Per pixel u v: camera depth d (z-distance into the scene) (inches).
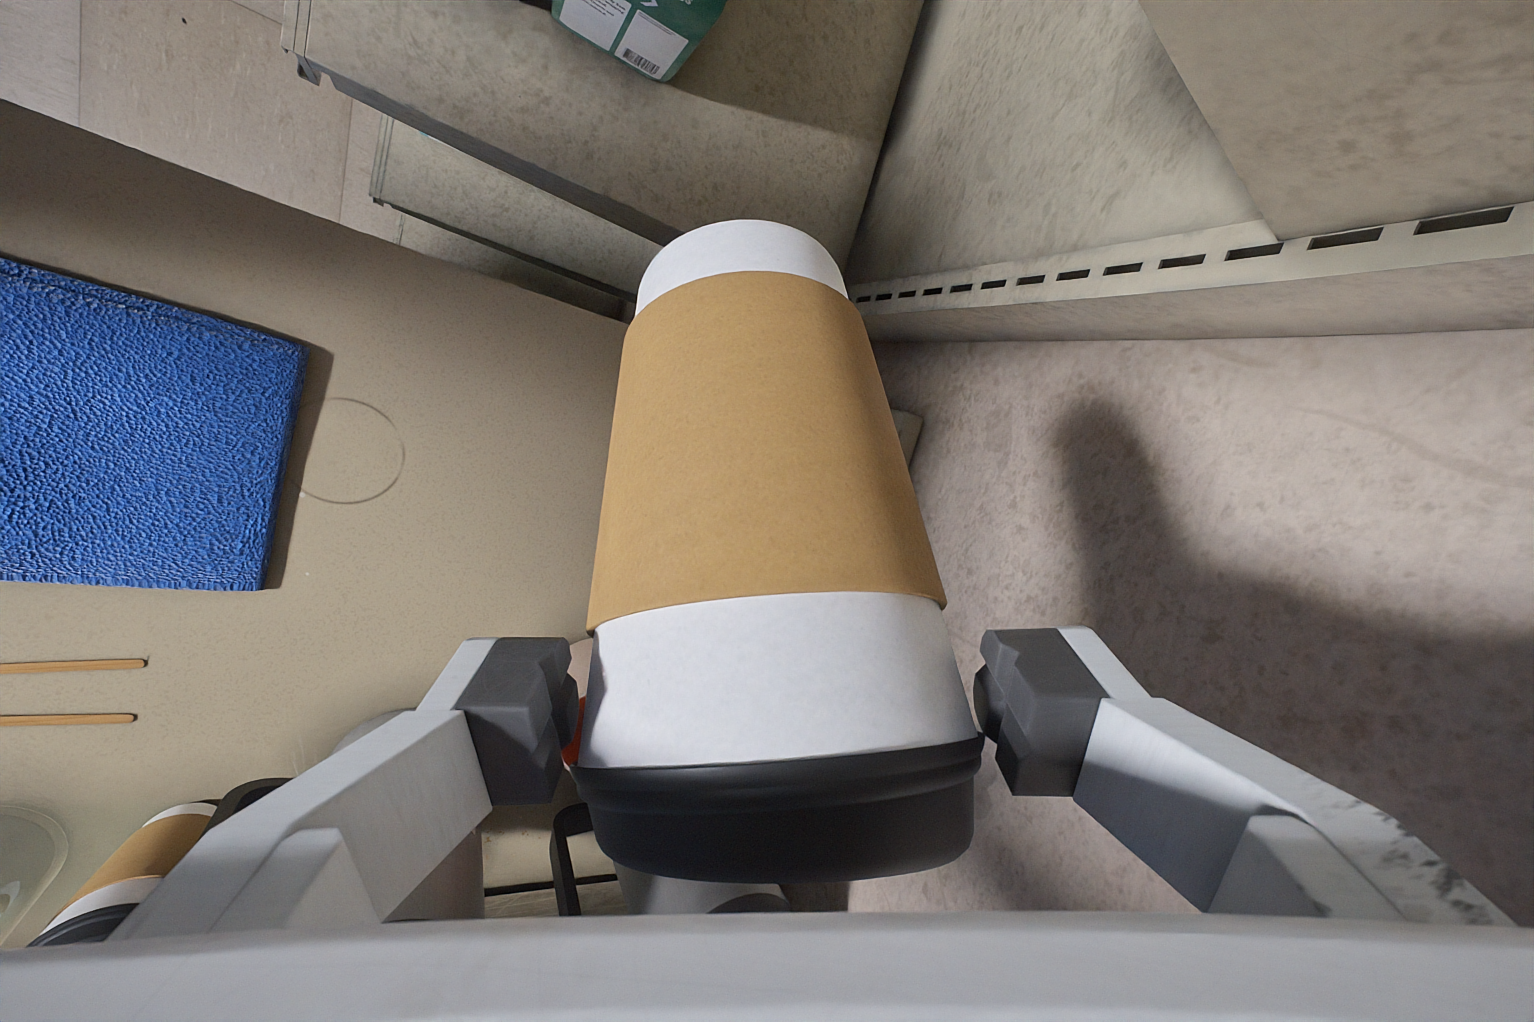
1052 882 12.59
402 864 2.82
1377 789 8.98
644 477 3.60
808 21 16.68
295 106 39.67
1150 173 11.24
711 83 15.95
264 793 14.67
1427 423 9.24
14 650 13.63
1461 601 8.65
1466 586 8.64
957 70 16.65
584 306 44.58
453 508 16.72
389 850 2.75
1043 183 13.33
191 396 13.31
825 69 17.20
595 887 20.84
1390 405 9.59
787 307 3.90
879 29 17.62
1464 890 2.08
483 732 3.04
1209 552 11.23
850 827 2.77
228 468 14.01
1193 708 11.00
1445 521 8.90
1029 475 14.87
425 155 24.10
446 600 17.21
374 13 12.77
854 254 19.41
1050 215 13.00
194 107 37.84
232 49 37.98
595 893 20.60
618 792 3.01
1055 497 14.15
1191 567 11.44
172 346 13.00
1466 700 8.47
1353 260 8.26
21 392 12.32
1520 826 7.97
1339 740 9.37
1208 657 10.95
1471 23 5.26
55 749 14.33
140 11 36.20
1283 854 2.17
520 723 3.02
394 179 23.85
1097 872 11.89
